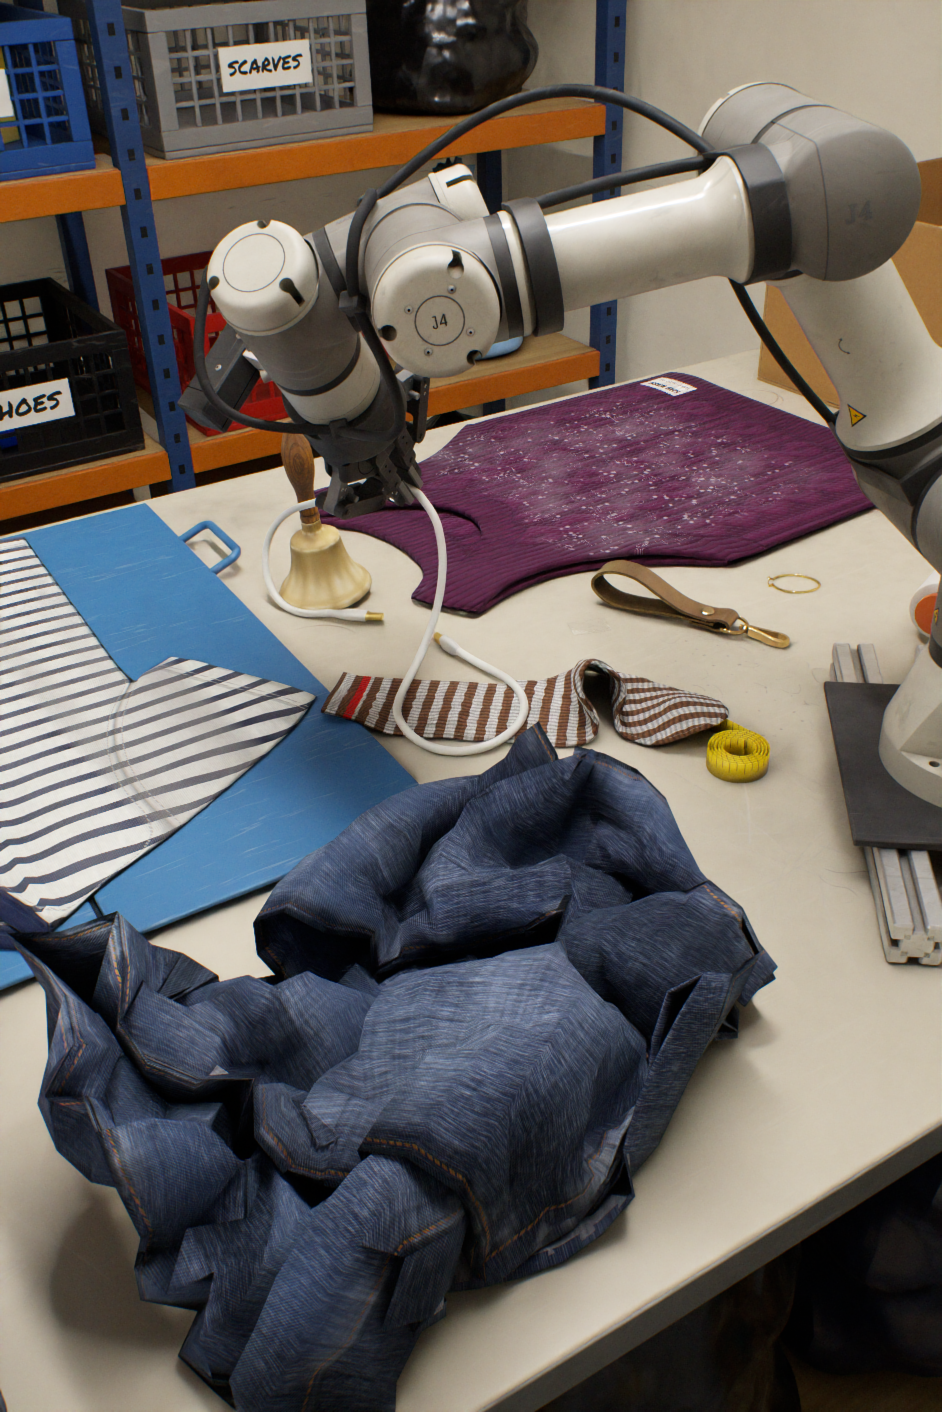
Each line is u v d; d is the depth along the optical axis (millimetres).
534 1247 581
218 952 770
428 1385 547
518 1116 544
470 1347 560
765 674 1013
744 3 2044
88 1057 549
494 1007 587
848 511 1237
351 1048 605
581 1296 579
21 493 2041
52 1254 605
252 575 1182
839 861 822
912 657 1027
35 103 2052
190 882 809
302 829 851
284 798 880
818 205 635
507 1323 569
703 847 838
